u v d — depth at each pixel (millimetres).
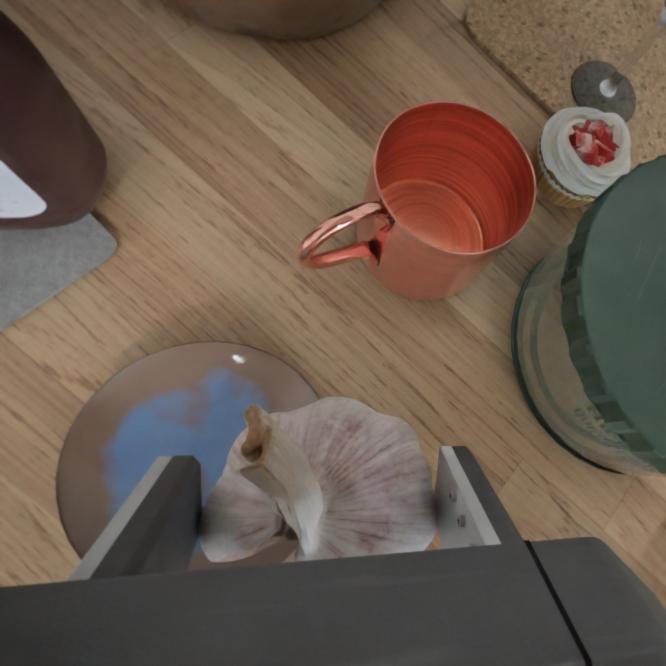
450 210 366
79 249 288
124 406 269
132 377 271
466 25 408
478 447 333
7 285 274
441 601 73
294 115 349
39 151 221
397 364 330
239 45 349
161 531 102
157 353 275
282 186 335
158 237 305
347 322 327
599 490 351
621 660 67
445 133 314
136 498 109
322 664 62
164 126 322
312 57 364
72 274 284
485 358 349
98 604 67
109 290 291
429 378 334
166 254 304
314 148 348
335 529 121
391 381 326
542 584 78
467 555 82
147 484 115
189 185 318
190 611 67
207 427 282
